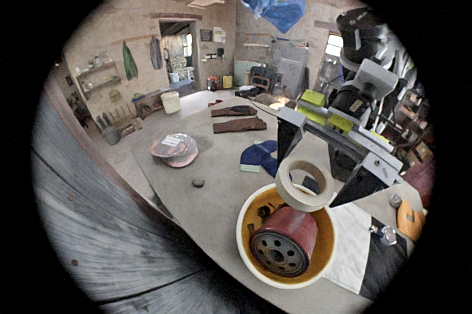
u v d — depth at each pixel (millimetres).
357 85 85
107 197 175
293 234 135
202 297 165
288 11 1002
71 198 77
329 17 1410
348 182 112
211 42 2728
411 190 265
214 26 2451
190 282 195
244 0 1004
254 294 533
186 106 2691
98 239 84
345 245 196
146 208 402
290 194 134
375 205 256
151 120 2267
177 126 523
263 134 492
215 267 562
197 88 3565
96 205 124
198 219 259
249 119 541
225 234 239
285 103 1739
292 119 163
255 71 1965
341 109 117
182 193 303
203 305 138
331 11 1287
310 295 138
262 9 945
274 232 147
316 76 2547
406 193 261
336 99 130
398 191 276
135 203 325
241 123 513
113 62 1358
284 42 2470
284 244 137
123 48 1344
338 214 255
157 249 218
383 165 81
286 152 174
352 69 96
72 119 147
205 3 1030
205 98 3043
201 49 2666
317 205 121
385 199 264
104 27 896
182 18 1784
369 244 180
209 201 292
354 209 258
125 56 1453
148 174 338
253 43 2973
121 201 231
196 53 2730
